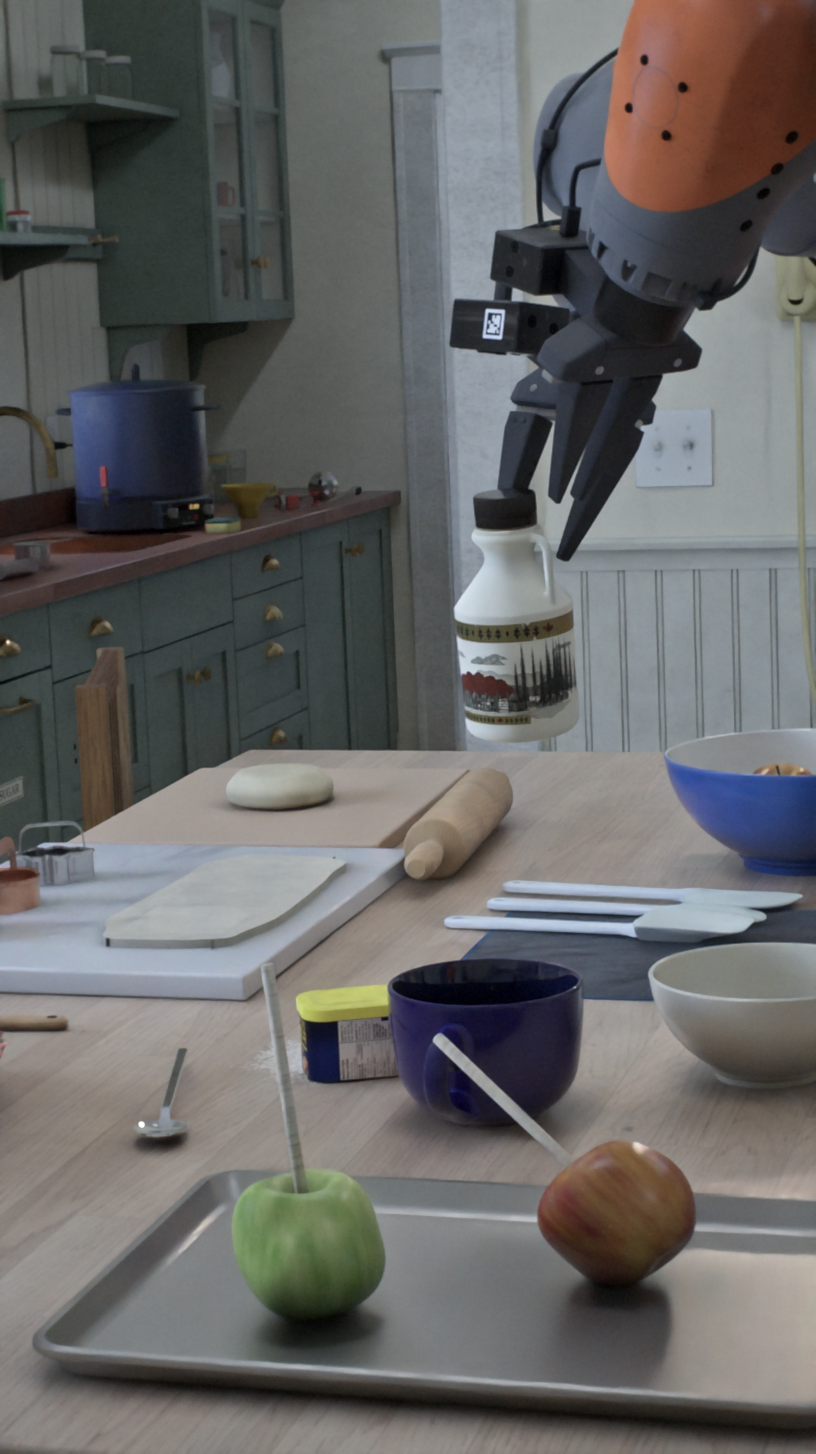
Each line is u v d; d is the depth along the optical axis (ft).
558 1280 4.384
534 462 5.822
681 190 4.907
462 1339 4.146
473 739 13.217
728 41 4.714
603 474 5.593
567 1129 5.212
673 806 8.561
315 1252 4.154
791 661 12.765
